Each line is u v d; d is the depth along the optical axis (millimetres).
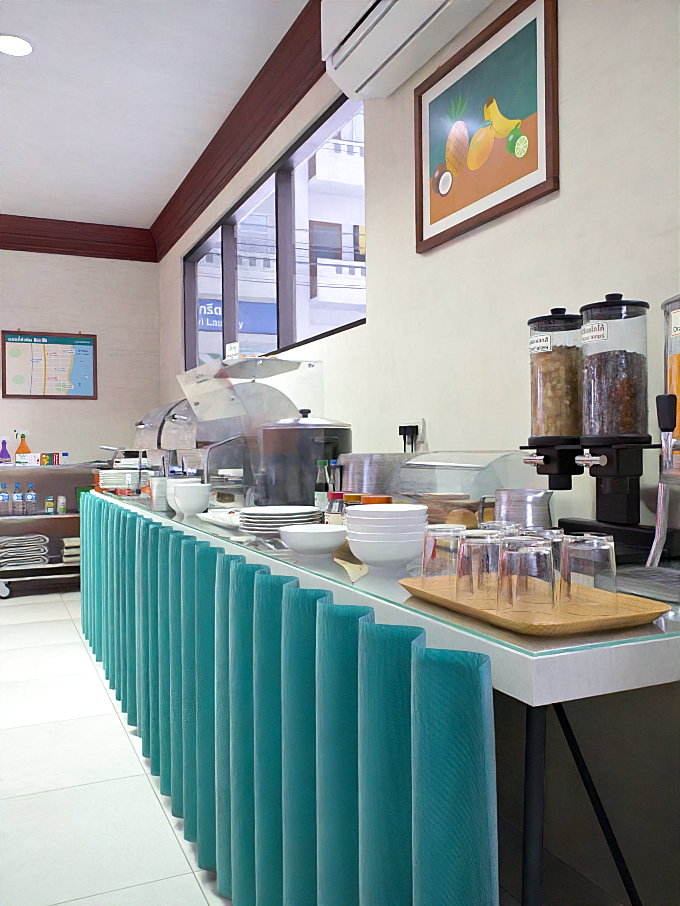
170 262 5656
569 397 1522
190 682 1864
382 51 2257
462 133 2142
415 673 843
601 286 1673
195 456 2968
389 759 947
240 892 1476
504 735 2013
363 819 964
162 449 3276
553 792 1839
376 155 2634
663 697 1532
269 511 1884
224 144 4174
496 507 1274
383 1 2130
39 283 5699
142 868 1803
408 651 941
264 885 1342
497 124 1994
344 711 1070
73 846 1907
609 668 803
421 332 2374
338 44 2387
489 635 863
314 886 1200
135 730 2696
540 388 1549
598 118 1675
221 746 1627
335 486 2131
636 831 1602
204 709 1745
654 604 922
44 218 5633
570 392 1523
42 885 1737
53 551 5738
